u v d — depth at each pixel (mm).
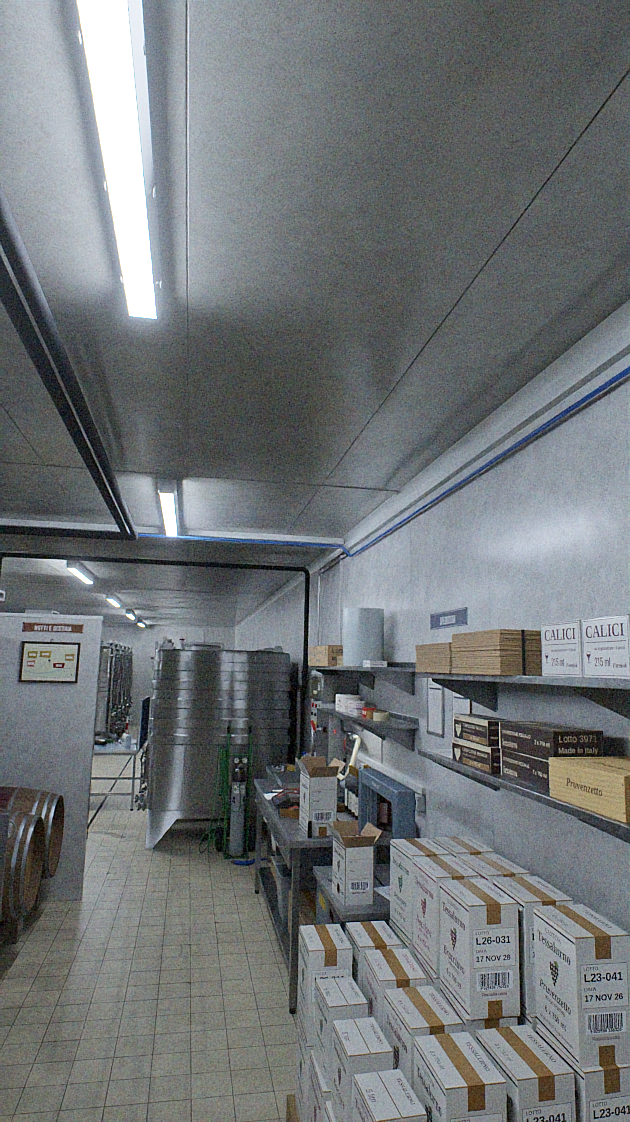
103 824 7558
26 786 5178
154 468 3929
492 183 1563
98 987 3753
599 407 2279
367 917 2844
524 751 2098
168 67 1273
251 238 1787
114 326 2273
